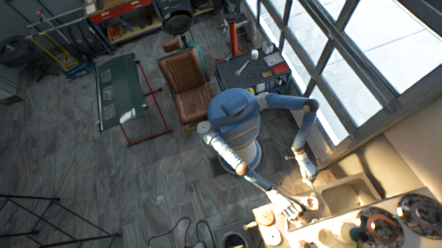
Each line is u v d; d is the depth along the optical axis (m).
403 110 1.226
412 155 1.402
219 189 2.865
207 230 2.684
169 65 2.653
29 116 3.971
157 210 2.887
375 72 1.390
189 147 3.184
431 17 1.000
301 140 1.596
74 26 3.755
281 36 2.538
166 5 3.750
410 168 1.453
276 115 3.158
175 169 3.081
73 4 3.811
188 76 2.864
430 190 1.375
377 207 1.278
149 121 3.486
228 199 2.793
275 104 1.655
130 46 4.285
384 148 1.611
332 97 1.947
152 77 3.855
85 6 3.635
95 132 3.578
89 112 3.774
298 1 1.952
